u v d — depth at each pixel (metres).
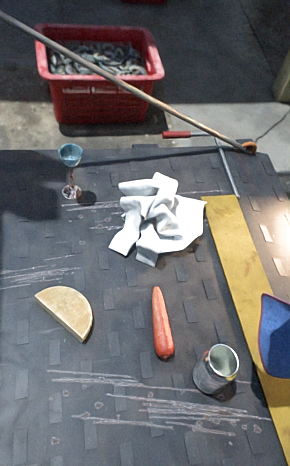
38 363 0.812
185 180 1.139
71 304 0.856
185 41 2.851
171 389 0.818
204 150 1.216
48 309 0.850
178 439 0.772
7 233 0.967
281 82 2.551
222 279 0.974
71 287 0.910
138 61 2.269
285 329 0.641
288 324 0.634
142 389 0.810
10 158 1.097
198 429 0.784
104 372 0.818
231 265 0.992
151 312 0.902
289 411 0.821
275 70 2.793
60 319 0.839
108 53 2.235
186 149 1.208
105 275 0.938
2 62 2.462
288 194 2.028
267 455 0.780
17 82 2.387
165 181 0.978
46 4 2.852
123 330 0.870
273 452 0.784
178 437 0.774
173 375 0.832
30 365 0.809
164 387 0.818
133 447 0.755
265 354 0.694
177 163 1.170
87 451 0.743
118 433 0.764
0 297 0.877
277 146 2.382
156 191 0.986
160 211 0.947
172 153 1.192
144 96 1.017
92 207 1.043
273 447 0.788
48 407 0.772
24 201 1.025
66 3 2.895
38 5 2.832
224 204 1.099
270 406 0.821
